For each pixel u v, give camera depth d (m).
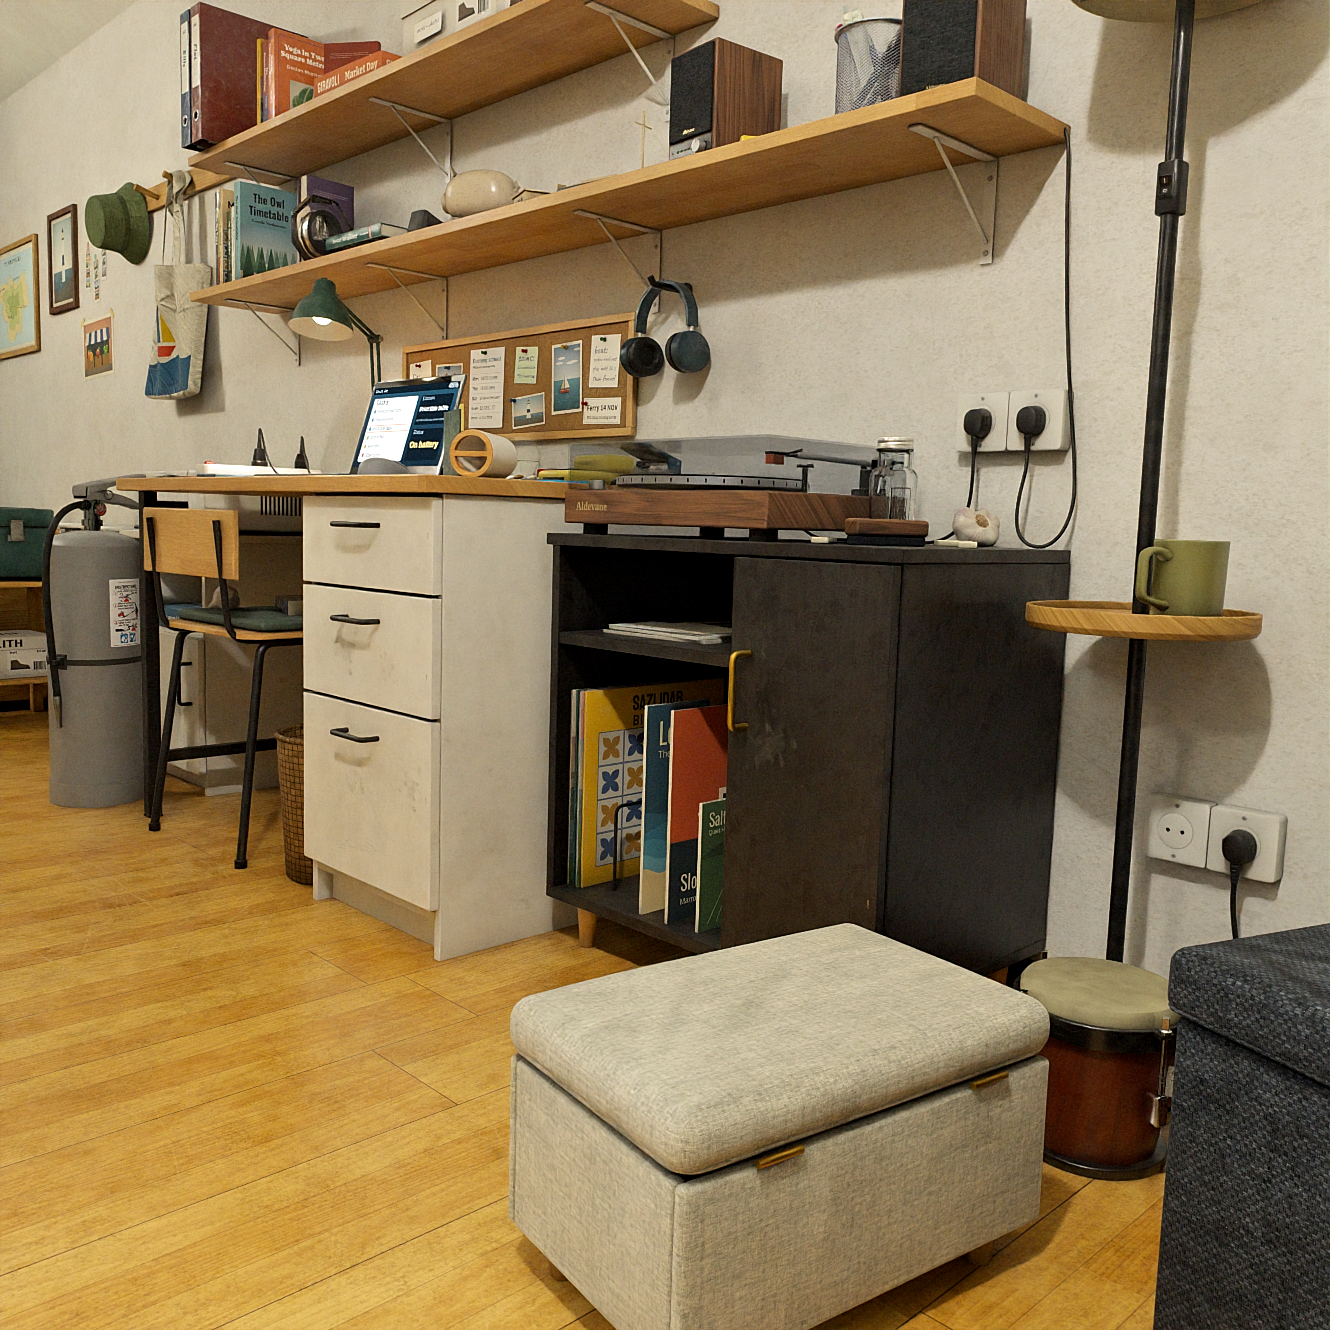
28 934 1.912
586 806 1.903
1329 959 0.910
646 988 1.086
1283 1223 0.858
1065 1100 1.292
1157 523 1.600
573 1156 0.988
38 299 4.695
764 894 1.566
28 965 1.783
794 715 1.512
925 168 1.796
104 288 4.213
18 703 4.112
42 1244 1.112
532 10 2.090
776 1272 0.925
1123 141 1.604
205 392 3.674
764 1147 0.907
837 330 1.958
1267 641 1.509
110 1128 1.324
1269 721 1.513
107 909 2.042
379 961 1.844
